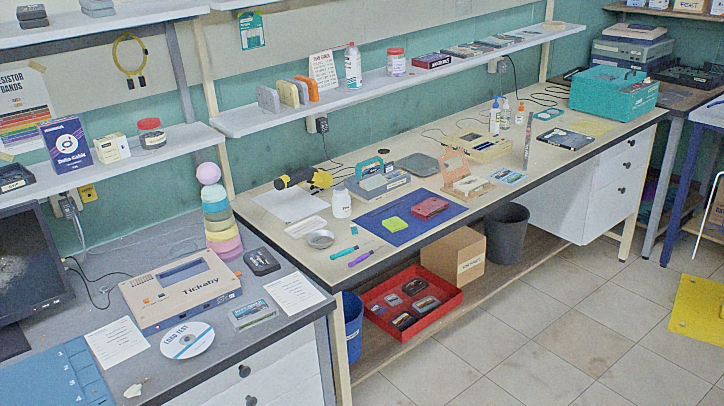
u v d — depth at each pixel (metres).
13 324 1.334
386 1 2.009
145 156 1.462
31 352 1.262
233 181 1.875
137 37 1.464
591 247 2.881
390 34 2.077
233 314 1.311
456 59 2.130
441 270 2.437
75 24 1.212
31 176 1.340
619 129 2.201
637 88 2.231
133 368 1.200
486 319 2.444
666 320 2.375
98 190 1.600
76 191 1.522
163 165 1.697
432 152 2.108
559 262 2.782
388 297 2.347
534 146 2.104
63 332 1.317
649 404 2.000
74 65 1.444
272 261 1.496
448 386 2.126
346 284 1.448
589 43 2.964
